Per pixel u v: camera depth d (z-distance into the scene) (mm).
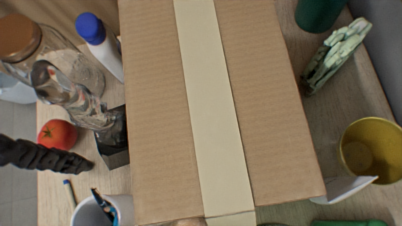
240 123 282
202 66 302
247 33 310
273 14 314
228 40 310
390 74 455
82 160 440
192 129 283
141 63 312
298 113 279
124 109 455
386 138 419
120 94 525
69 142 473
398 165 398
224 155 273
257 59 300
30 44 356
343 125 468
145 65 311
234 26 314
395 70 441
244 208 257
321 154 458
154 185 272
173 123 288
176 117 290
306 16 486
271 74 294
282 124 277
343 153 451
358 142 454
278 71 294
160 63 310
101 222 437
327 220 418
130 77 309
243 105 287
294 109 281
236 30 312
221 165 270
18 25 363
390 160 415
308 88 459
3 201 1415
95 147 500
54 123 464
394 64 440
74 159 417
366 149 450
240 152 272
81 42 714
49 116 526
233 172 267
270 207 443
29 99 1424
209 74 299
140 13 332
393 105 465
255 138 276
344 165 386
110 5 608
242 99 289
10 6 561
